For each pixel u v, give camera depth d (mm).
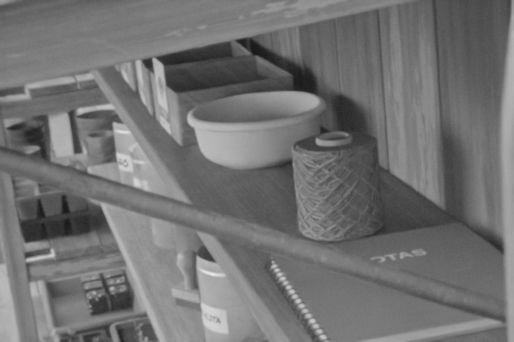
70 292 2954
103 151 2636
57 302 2909
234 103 1108
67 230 2343
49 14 478
